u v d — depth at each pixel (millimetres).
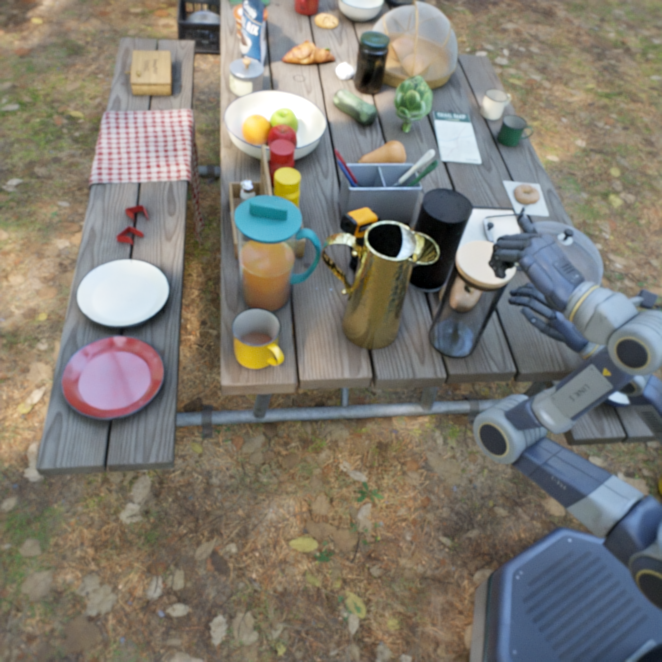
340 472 1833
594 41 3795
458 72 2509
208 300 2185
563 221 1990
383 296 1082
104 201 1812
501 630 1377
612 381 786
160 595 1567
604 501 862
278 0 2058
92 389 1411
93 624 1510
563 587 1446
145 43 2381
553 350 1244
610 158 3018
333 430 1916
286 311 1230
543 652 1354
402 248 1030
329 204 1445
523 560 1478
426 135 1665
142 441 1355
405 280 1073
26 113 2733
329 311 1242
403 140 1638
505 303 1310
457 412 1984
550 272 805
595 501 867
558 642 1369
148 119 2079
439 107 1758
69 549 1611
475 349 1223
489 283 1020
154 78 2149
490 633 1422
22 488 1698
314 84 1761
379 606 1610
